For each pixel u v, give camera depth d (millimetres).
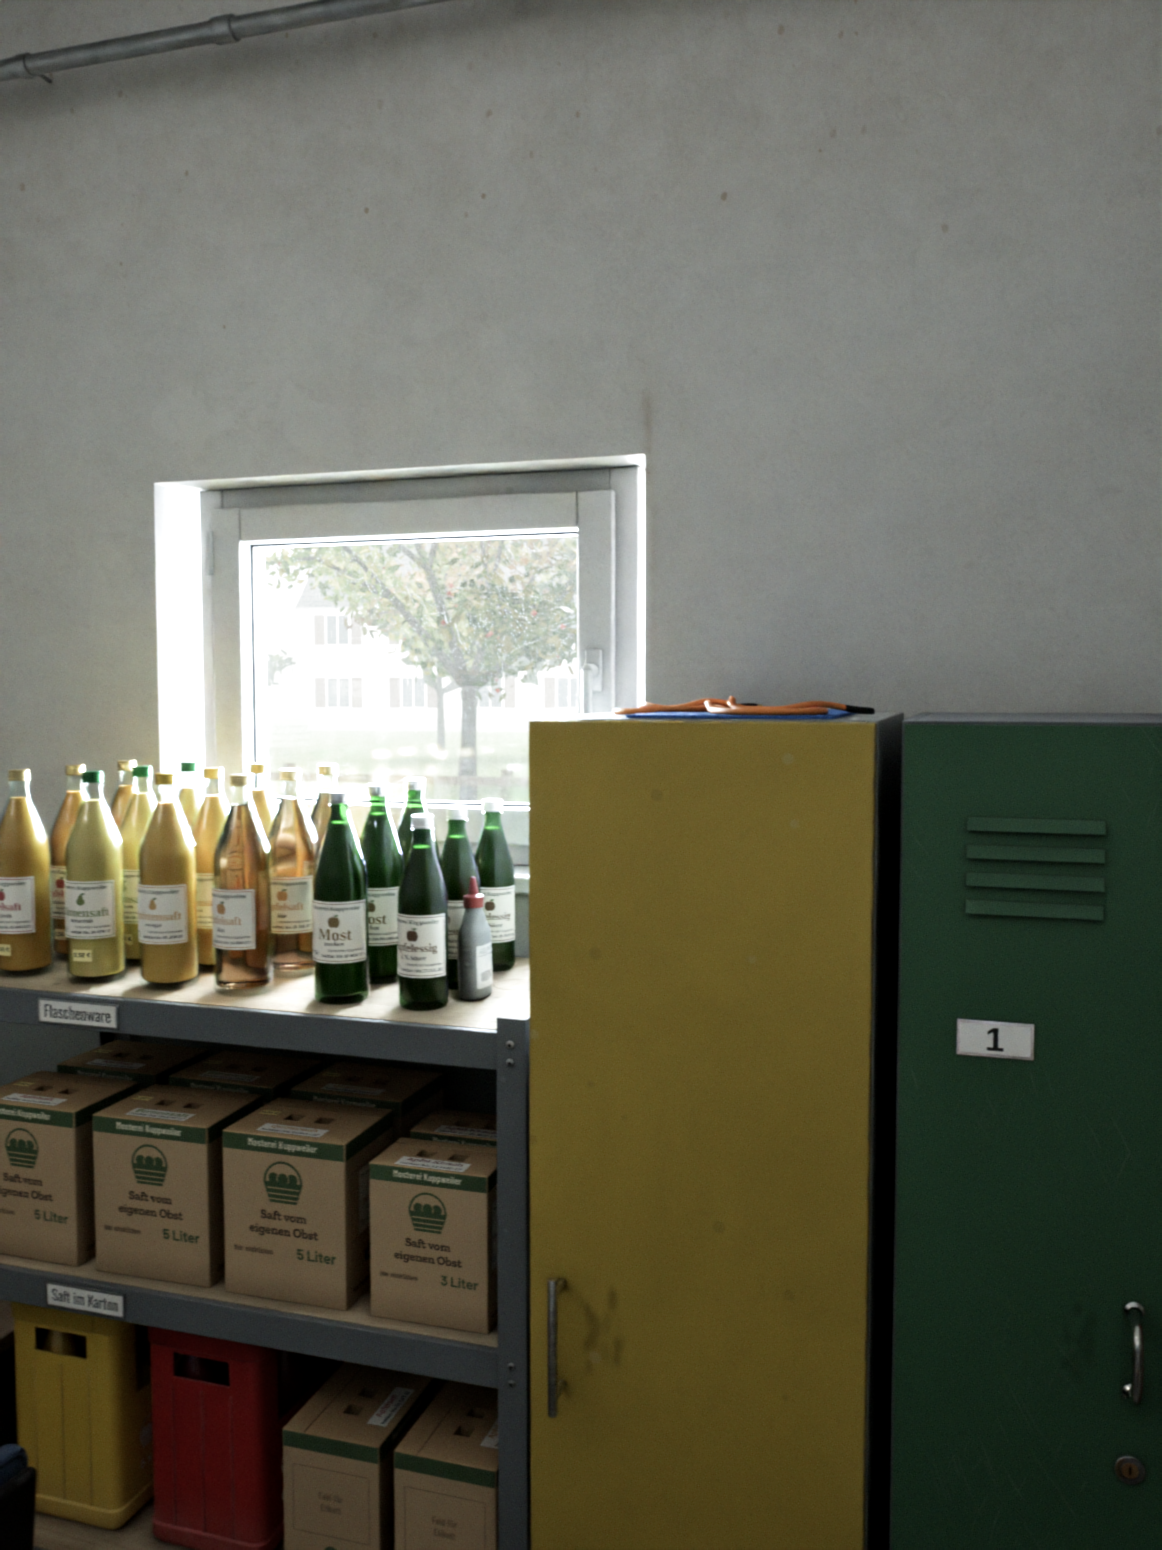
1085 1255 1361
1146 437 1765
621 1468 1541
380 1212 1720
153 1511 1988
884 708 1896
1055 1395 1380
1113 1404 1362
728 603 1958
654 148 1950
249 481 2241
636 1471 1535
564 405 2019
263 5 2136
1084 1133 1354
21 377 2331
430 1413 1844
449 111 2047
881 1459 1696
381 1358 1694
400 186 2081
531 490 2134
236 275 2183
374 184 2095
